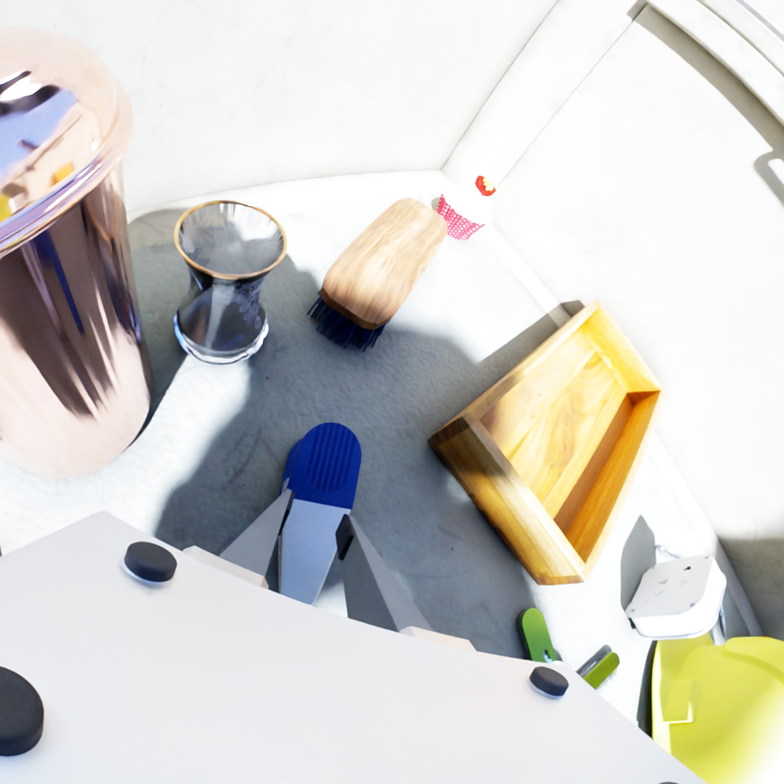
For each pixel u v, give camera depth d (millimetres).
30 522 145
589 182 391
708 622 227
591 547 247
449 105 397
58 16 101
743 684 196
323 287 262
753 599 408
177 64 183
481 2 266
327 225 351
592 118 351
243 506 208
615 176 367
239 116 256
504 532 265
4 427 95
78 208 72
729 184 284
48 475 145
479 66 356
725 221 304
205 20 166
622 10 261
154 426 203
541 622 246
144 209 267
